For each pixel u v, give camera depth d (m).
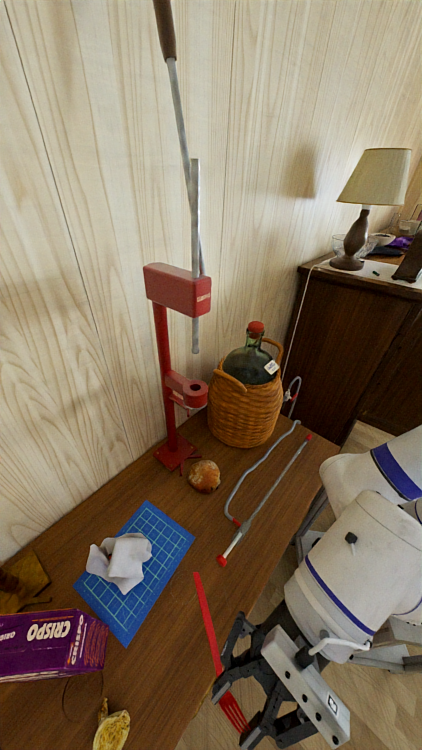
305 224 1.000
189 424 0.951
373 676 1.038
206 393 0.572
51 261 0.406
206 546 0.638
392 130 1.251
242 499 0.734
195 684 0.465
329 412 1.419
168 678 0.470
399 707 0.978
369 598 0.290
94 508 0.705
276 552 0.632
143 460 0.826
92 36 0.329
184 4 0.388
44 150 0.343
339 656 0.293
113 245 0.469
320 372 1.340
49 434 0.545
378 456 0.451
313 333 1.265
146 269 0.462
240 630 0.352
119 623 0.523
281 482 0.777
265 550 0.635
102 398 0.611
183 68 0.426
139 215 0.481
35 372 0.464
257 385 0.719
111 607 0.542
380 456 0.448
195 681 0.467
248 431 0.796
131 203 0.460
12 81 0.296
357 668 1.054
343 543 0.324
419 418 1.681
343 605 0.295
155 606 0.547
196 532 0.663
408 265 0.942
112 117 0.383
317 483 0.778
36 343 0.443
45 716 0.434
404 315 0.983
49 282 0.417
